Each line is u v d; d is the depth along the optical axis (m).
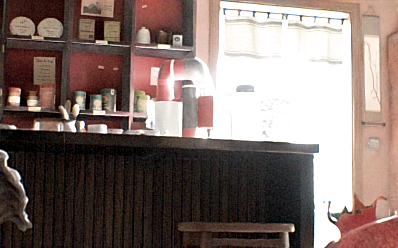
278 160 3.237
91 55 5.383
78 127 3.405
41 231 3.079
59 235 3.092
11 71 5.244
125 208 3.169
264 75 8.787
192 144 2.893
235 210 3.270
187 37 5.410
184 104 4.331
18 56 5.267
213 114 4.300
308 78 8.746
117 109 5.380
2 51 4.954
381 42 5.924
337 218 0.427
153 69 5.470
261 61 5.748
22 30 5.166
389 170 5.814
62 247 3.105
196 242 3.031
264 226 2.863
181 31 5.551
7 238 3.044
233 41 5.708
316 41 5.835
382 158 5.812
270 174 3.314
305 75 8.828
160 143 2.866
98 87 5.368
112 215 3.166
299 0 5.793
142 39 5.266
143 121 5.357
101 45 5.135
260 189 3.304
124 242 3.153
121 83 5.408
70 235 3.102
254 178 3.305
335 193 7.369
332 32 5.907
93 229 3.142
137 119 5.271
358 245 0.388
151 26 5.505
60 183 3.117
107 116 5.092
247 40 5.693
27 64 5.274
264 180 3.316
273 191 3.272
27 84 5.259
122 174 3.179
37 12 5.331
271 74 8.808
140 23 5.489
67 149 2.985
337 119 8.571
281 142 2.974
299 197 3.015
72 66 5.344
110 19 5.443
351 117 5.792
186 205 3.224
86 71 5.362
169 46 5.232
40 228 3.078
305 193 3.014
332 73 8.622
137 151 3.013
